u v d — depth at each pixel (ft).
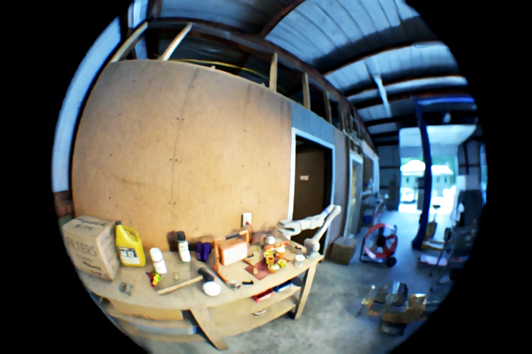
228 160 3.132
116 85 1.111
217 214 2.931
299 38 4.486
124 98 1.403
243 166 3.369
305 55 5.925
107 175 1.307
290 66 4.999
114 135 1.390
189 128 2.551
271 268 2.036
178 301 0.905
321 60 6.080
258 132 3.640
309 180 7.220
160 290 0.898
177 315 0.936
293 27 3.725
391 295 1.261
